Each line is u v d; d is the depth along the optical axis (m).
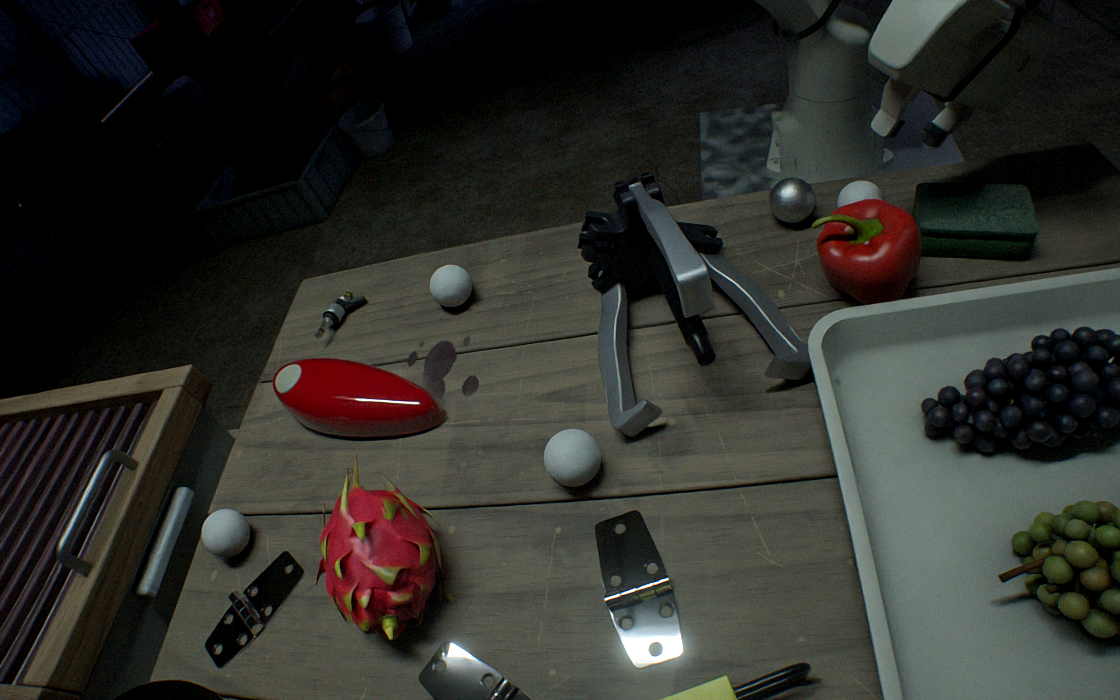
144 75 5.552
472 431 0.530
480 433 0.526
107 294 2.740
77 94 4.882
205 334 2.217
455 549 0.464
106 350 2.409
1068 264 0.449
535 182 2.147
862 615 0.350
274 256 2.399
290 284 2.231
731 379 0.485
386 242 2.197
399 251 2.136
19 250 3.083
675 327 0.534
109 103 5.197
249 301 2.254
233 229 2.517
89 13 4.993
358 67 3.509
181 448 0.622
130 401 0.674
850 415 0.430
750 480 0.429
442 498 0.497
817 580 0.372
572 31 2.897
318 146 2.407
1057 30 1.868
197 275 2.528
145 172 3.676
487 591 0.436
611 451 0.478
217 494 0.574
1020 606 0.320
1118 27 1.787
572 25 2.946
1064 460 0.360
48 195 3.778
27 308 2.998
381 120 2.555
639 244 0.519
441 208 2.224
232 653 0.458
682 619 0.384
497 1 3.518
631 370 0.520
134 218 2.705
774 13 0.678
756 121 0.986
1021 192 0.469
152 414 0.620
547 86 2.587
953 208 0.481
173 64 3.900
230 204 2.392
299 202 2.370
